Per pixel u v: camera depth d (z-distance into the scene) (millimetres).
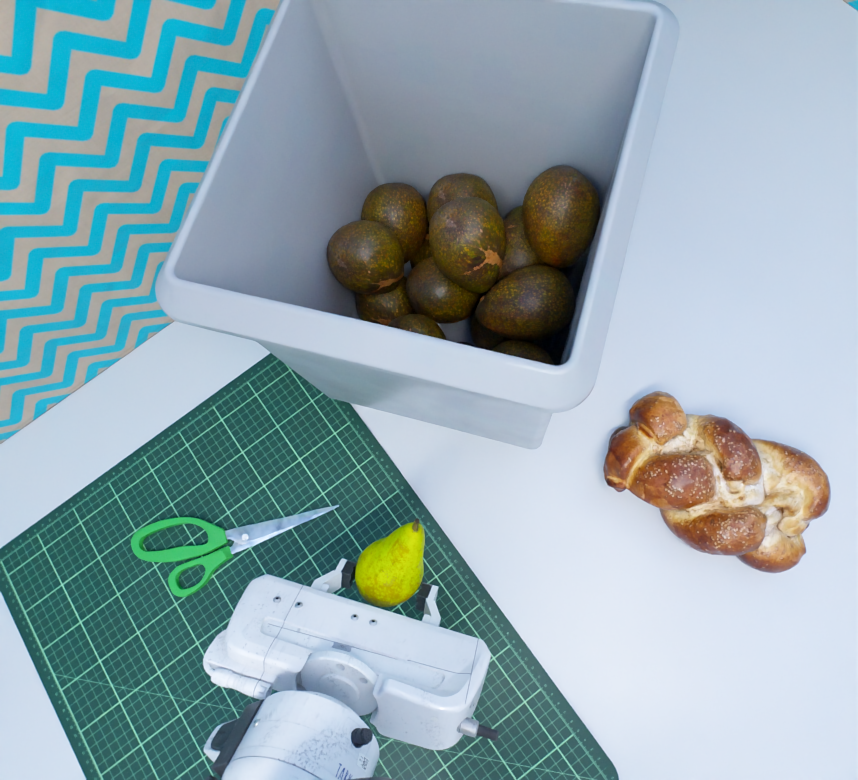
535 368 383
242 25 572
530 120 579
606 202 460
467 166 664
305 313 412
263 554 717
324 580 538
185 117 607
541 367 383
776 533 626
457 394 527
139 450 772
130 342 803
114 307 740
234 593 709
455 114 599
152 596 719
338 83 594
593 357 390
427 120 618
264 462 749
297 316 414
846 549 650
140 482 760
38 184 570
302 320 414
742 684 626
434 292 644
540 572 679
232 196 480
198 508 742
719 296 744
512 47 512
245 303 421
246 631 479
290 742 389
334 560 706
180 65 565
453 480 718
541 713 638
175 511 744
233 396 778
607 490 695
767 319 729
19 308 660
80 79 523
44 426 800
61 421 799
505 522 698
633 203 420
